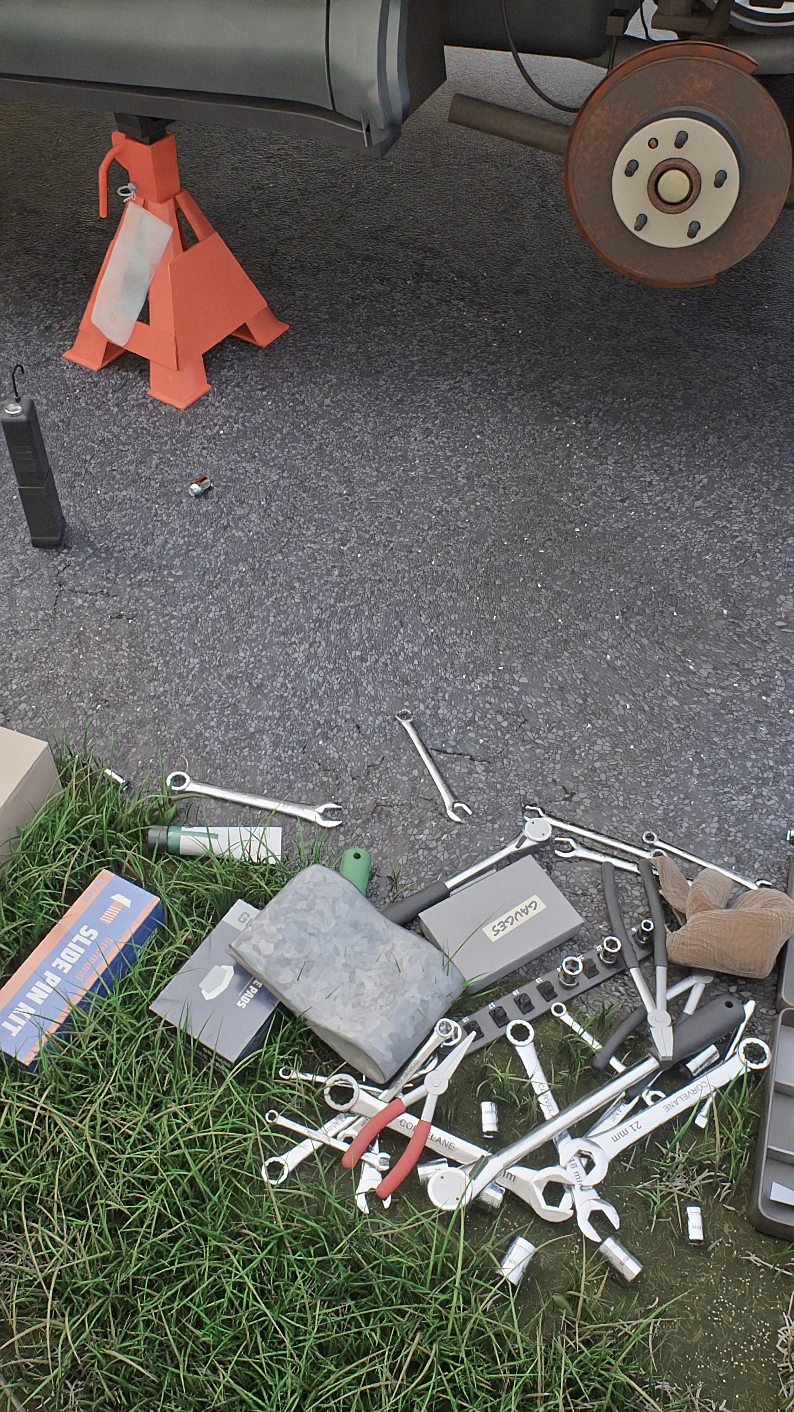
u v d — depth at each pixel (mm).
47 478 1648
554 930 1304
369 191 2394
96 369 1986
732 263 1585
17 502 1779
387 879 1376
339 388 1974
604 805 1448
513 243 2277
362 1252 1081
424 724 1523
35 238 2255
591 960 1293
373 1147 1174
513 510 1789
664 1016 1223
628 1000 1286
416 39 1675
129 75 1623
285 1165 1157
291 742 1501
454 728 1520
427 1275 1072
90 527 1747
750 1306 1097
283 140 2526
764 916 1257
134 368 1998
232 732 1509
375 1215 1142
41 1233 1077
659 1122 1181
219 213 2328
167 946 1260
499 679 1574
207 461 1848
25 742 1366
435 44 1754
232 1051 1188
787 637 1633
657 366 2031
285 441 1883
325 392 1966
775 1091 1221
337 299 2143
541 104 2658
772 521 1784
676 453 1882
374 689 1559
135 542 1728
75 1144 1098
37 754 1355
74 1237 1124
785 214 2368
